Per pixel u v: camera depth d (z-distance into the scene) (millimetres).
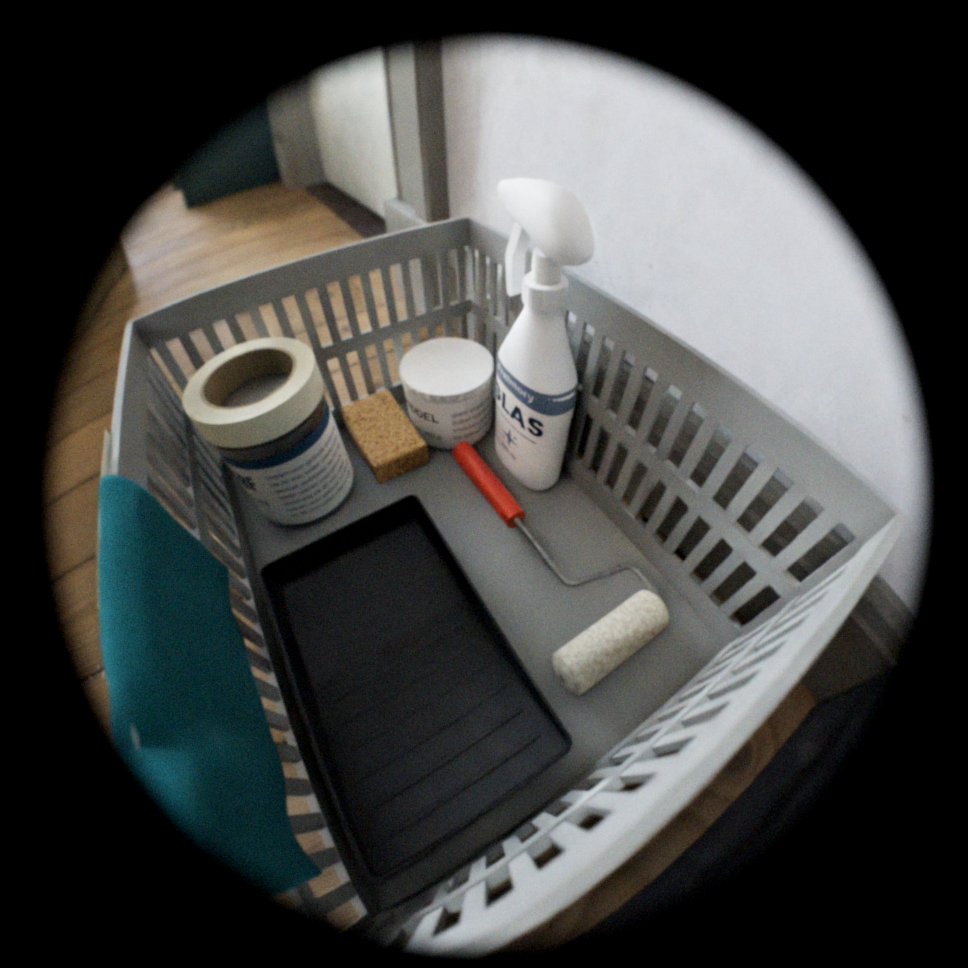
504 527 391
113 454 188
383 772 248
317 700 289
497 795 232
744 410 223
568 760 272
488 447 457
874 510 175
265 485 334
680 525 314
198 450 345
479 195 438
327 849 206
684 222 253
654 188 259
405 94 406
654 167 251
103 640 124
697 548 307
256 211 1066
